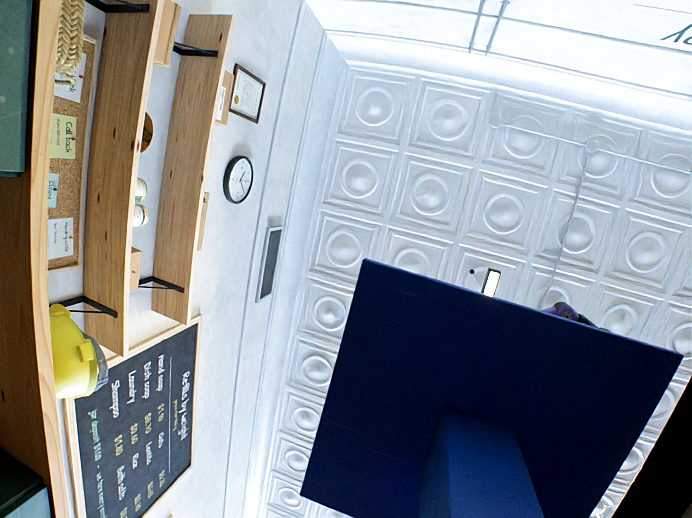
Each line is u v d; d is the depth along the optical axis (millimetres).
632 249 2276
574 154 2290
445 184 2570
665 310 2268
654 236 2214
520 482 312
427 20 1970
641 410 359
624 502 351
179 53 1212
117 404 1343
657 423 2404
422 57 2397
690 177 2086
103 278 1045
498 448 362
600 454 380
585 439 383
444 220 2623
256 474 3478
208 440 2327
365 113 2639
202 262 1793
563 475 397
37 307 548
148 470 1646
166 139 1303
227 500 2911
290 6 1882
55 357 681
